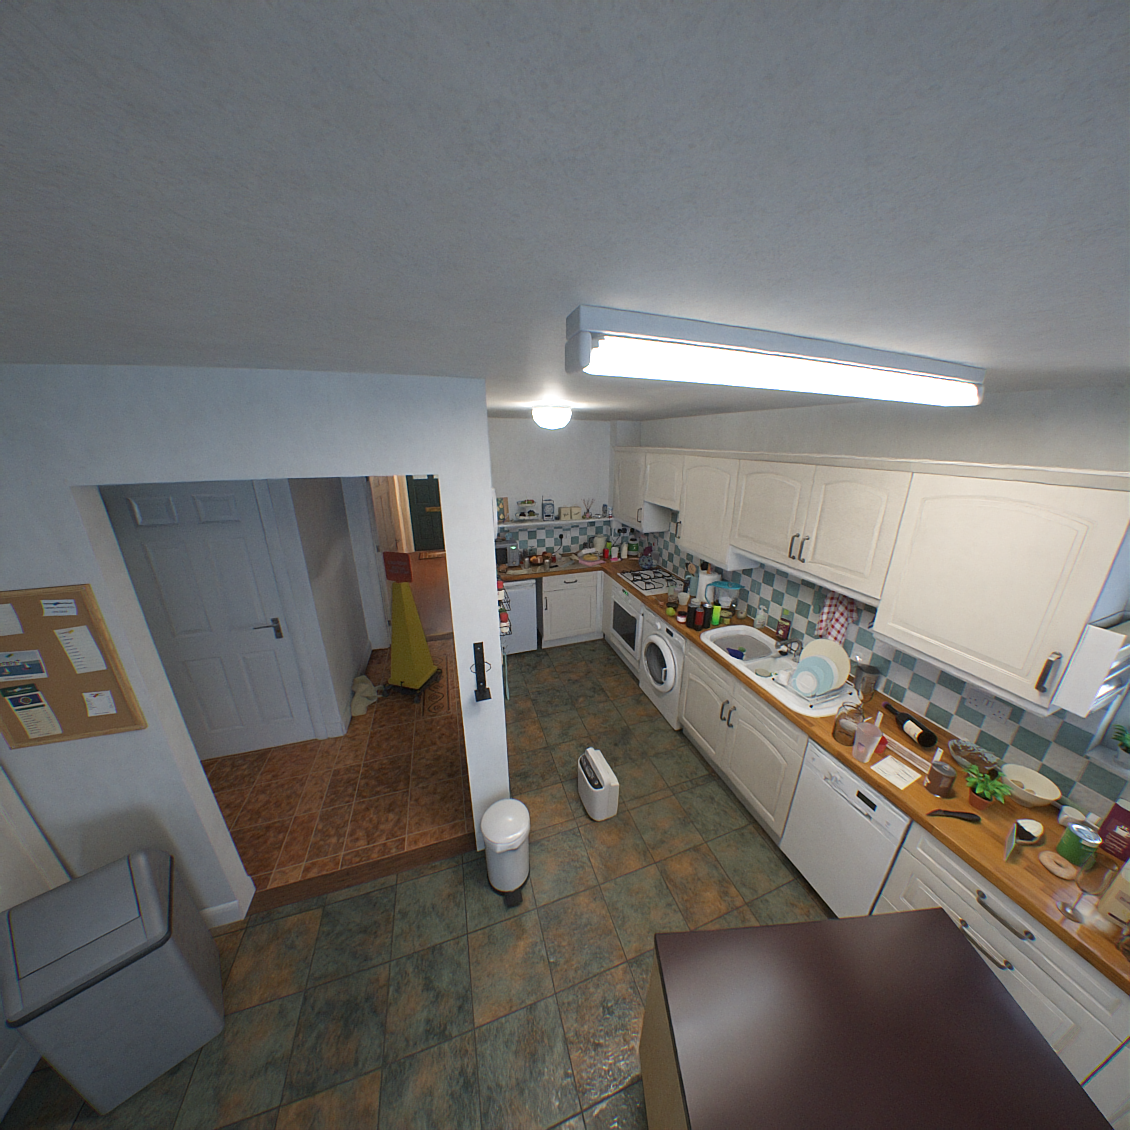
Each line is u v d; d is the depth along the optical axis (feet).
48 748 4.182
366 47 0.674
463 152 0.954
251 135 0.877
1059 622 3.666
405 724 9.799
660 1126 3.133
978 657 4.363
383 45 0.672
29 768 4.171
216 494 7.197
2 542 3.565
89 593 3.886
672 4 0.597
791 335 2.552
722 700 7.642
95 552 3.863
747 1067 2.592
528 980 5.018
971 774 4.287
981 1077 2.446
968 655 4.454
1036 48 0.608
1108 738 4.196
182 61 0.681
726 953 3.261
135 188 1.046
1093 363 2.870
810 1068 2.569
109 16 0.589
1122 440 3.715
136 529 6.923
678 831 7.082
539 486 13.525
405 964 5.161
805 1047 2.675
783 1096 2.447
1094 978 2.926
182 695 7.979
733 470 8.015
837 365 2.762
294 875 6.248
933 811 4.251
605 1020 4.630
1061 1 0.529
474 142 0.920
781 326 2.374
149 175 0.996
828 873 5.509
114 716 4.293
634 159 0.973
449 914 5.770
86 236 1.282
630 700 10.790
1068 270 1.417
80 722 4.194
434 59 0.702
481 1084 4.102
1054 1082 2.375
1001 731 4.894
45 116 0.778
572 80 0.748
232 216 1.212
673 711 9.561
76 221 1.188
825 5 0.582
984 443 4.851
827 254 1.438
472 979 5.020
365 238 1.377
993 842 3.872
